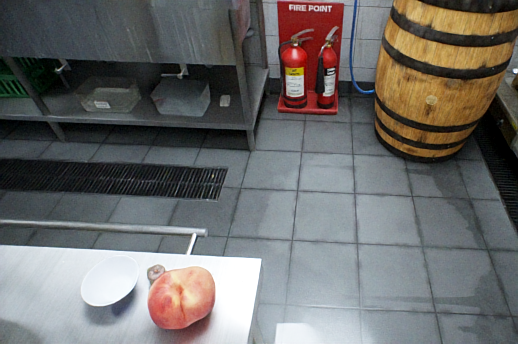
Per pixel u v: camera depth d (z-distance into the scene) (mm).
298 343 1227
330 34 1964
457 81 1488
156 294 455
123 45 1501
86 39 1489
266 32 2120
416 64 1509
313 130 2100
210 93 2012
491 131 2137
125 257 537
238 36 1467
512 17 1359
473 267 1458
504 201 1727
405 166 1891
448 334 1260
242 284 548
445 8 1333
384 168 1877
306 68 2076
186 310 455
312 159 1916
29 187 1732
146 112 1867
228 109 1901
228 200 1693
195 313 460
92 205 1652
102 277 529
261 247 1508
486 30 1354
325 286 1385
